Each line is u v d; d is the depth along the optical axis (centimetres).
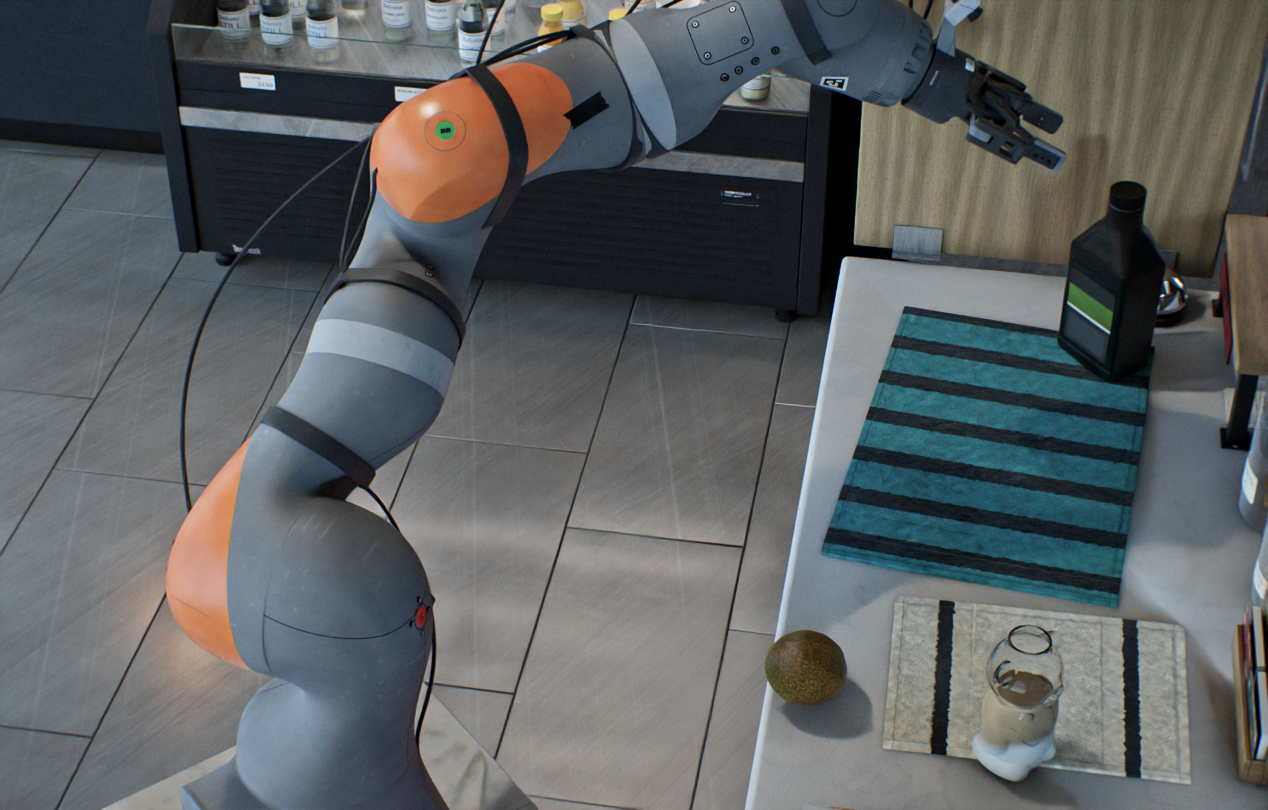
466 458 385.2
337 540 194.1
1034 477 242.7
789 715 214.2
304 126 403.6
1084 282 252.8
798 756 209.9
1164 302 264.7
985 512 238.0
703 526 370.7
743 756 328.8
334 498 199.9
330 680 195.6
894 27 214.8
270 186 414.1
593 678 341.9
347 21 423.0
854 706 215.2
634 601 355.9
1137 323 252.0
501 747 330.2
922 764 209.1
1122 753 209.7
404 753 209.3
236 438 389.7
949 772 208.3
